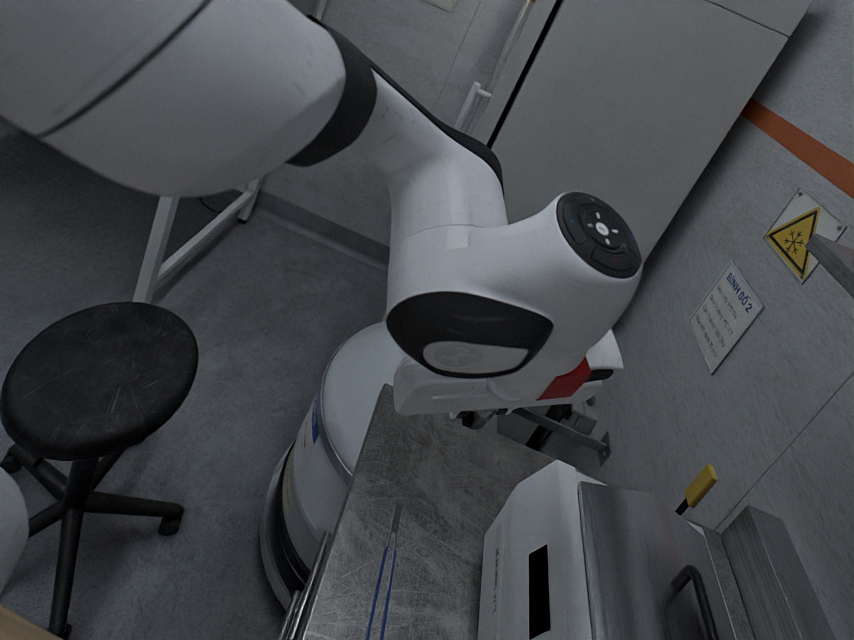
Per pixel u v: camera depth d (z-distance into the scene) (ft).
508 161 4.575
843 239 2.963
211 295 6.116
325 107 0.789
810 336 2.895
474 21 6.616
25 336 4.868
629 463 3.967
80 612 3.441
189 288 6.080
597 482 1.980
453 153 1.282
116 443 2.932
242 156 0.666
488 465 2.475
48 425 2.834
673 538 1.766
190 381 3.389
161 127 0.593
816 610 2.207
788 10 3.939
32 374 3.027
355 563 1.908
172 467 4.393
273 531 4.011
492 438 2.618
